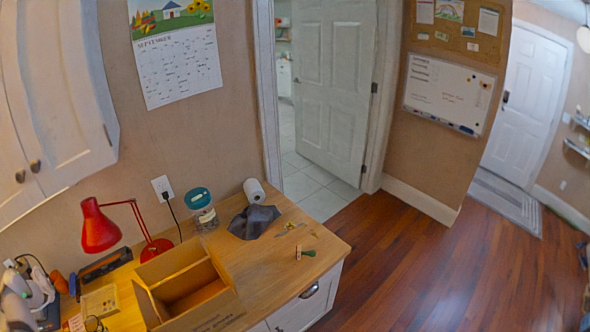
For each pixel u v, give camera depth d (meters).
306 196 2.203
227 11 0.661
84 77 0.277
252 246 0.811
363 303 1.283
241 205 1.000
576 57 0.852
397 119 1.847
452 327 1.017
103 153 0.369
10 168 0.186
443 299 1.208
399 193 2.111
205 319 0.465
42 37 0.164
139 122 0.635
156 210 0.807
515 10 1.305
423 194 1.894
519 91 1.755
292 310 0.772
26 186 0.229
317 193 2.238
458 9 1.017
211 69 0.732
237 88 0.843
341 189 2.280
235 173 1.018
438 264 1.458
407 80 1.607
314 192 2.252
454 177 1.595
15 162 0.194
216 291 0.642
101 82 0.398
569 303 0.673
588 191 1.121
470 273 1.329
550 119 1.494
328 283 0.889
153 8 0.486
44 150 0.257
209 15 0.624
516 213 1.752
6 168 0.175
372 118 1.834
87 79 0.284
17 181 0.193
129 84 0.557
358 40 1.570
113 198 0.653
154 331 0.364
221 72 0.768
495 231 1.624
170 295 0.561
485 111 1.197
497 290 1.135
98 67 0.377
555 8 0.757
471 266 1.379
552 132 1.508
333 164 2.416
